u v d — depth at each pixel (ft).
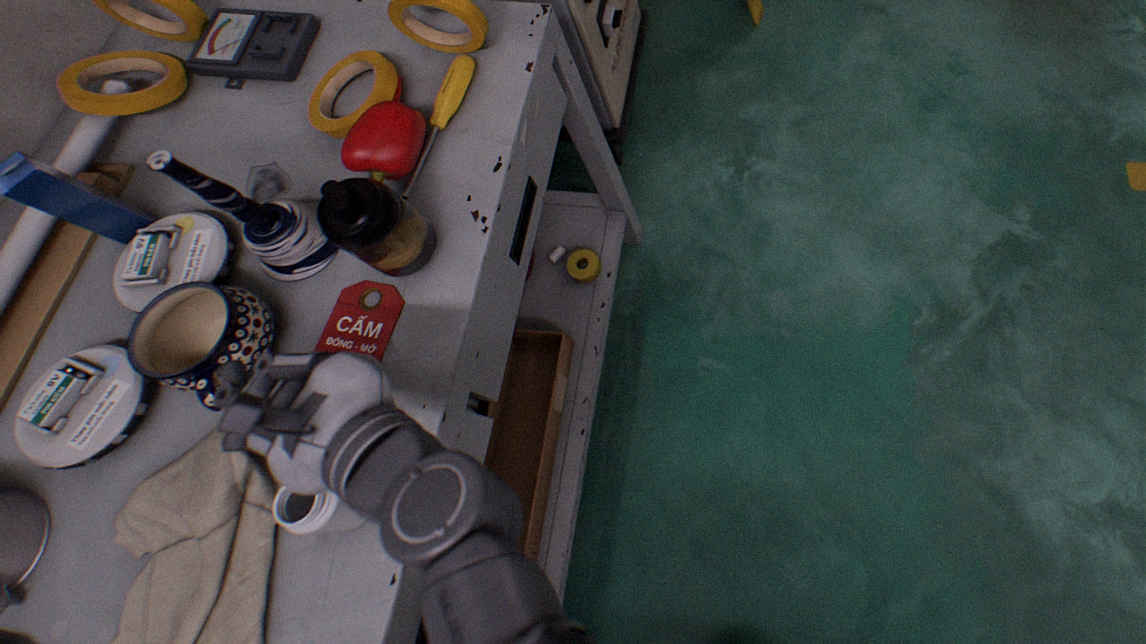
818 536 4.387
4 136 2.412
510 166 2.562
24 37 2.455
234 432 1.310
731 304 5.081
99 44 2.731
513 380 4.093
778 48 6.168
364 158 2.280
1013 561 4.346
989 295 5.159
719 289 5.131
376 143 2.302
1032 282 5.214
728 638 4.119
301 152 2.539
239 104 2.629
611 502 4.447
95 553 1.928
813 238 5.338
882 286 5.173
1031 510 4.486
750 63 6.086
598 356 4.187
